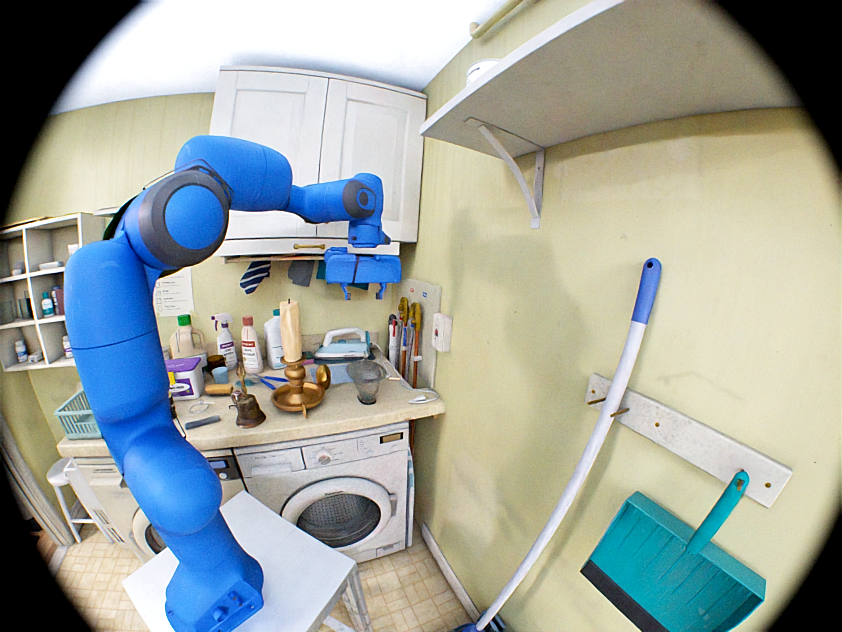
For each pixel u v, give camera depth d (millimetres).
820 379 135
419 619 857
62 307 589
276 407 798
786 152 131
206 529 278
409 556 1171
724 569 171
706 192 238
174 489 205
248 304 1120
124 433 225
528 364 596
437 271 953
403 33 584
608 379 409
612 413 367
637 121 286
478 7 457
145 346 217
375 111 834
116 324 180
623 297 382
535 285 558
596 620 381
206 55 512
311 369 1135
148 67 444
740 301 223
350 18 502
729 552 202
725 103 165
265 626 302
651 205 315
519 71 249
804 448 144
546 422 553
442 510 1067
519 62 231
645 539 304
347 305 1341
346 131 823
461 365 858
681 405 302
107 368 176
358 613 513
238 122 649
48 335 569
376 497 933
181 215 192
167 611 250
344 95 764
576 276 462
